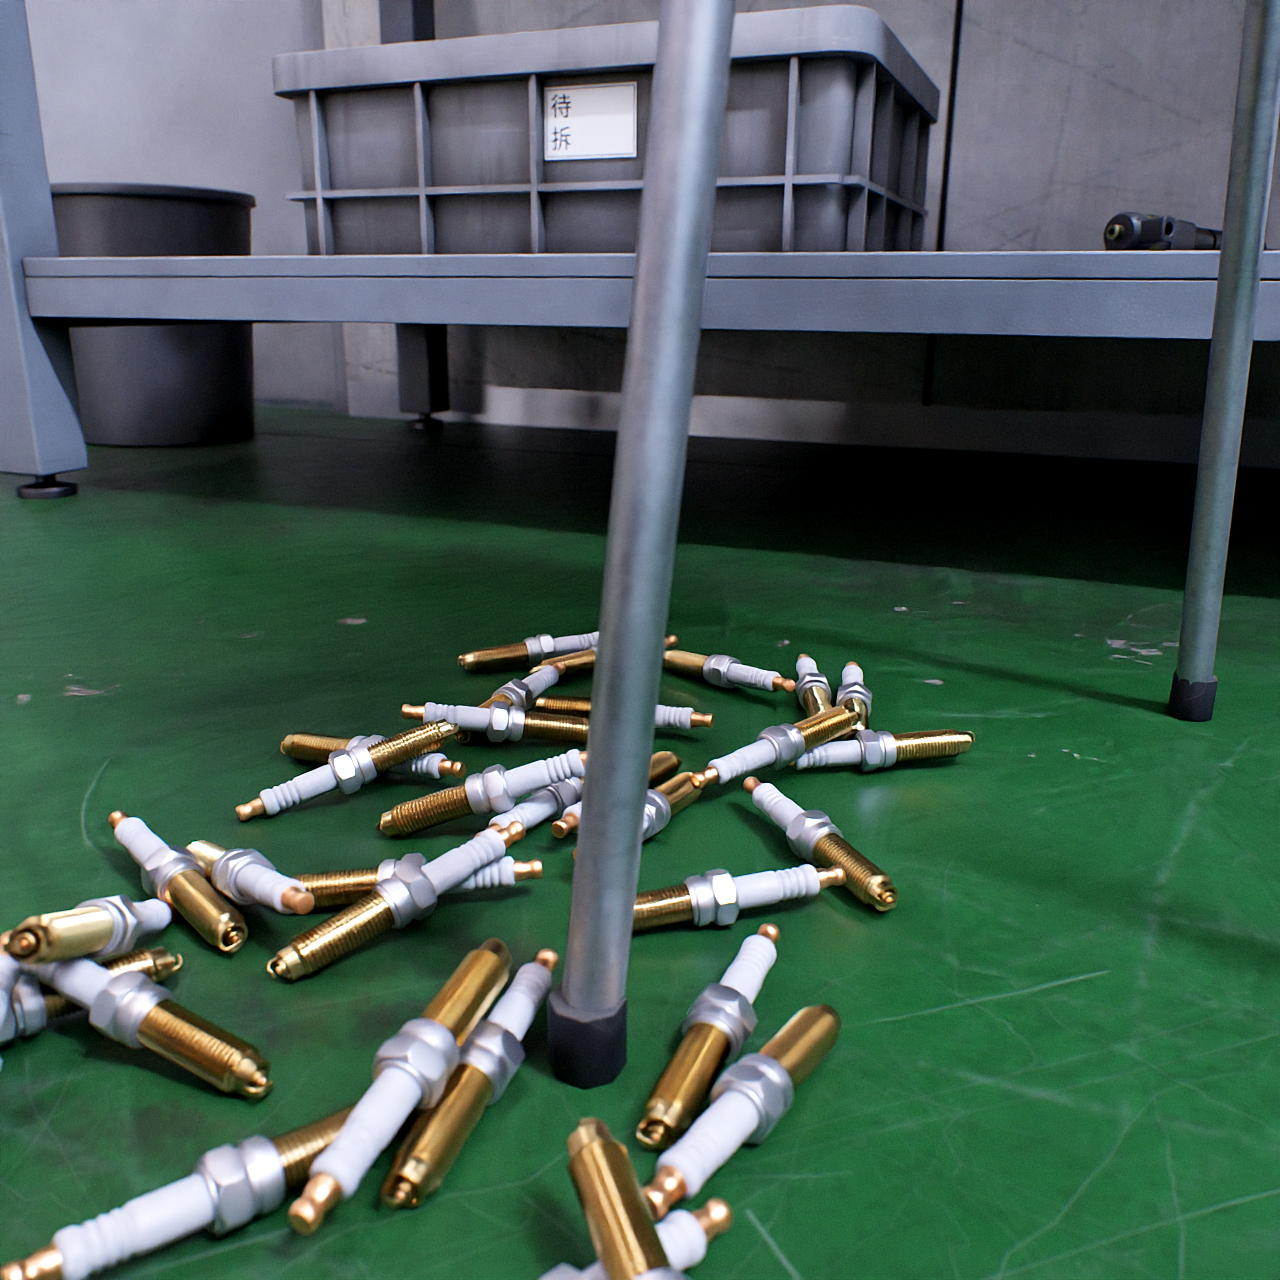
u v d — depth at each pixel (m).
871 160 0.854
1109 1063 0.254
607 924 0.238
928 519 0.890
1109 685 0.506
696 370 1.406
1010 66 1.183
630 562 0.221
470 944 0.298
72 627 0.579
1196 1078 0.249
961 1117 0.237
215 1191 0.199
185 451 1.236
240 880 0.300
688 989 0.280
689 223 0.208
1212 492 0.428
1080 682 0.510
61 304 0.879
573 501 0.953
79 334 1.222
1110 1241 0.205
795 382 1.362
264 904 0.294
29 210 0.885
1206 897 0.326
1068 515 0.913
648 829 0.350
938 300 0.630
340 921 0.286
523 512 0.902
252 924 0.307
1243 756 0.428
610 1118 0.235
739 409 1.399
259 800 0.367
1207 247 0.721
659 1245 0.181
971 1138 0.231
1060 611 0.627
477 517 0.879
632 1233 0.181
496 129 0.854
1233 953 0.297
